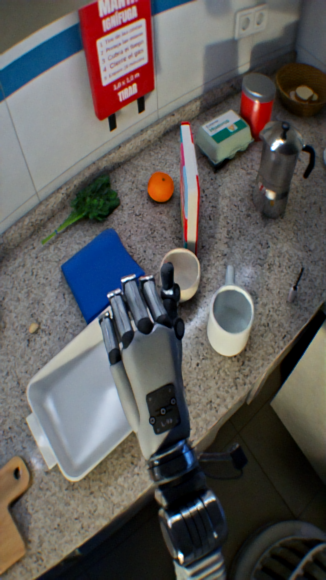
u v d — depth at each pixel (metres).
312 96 1.077
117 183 0.945
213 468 1.481
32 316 0.786
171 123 1.002
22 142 0.719
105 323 0.407
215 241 0.863
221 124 0.938
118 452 0.665
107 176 0.917
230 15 0.882
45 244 0.869
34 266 0.842
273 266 0.833
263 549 1.120
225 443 1.526
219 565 0.375
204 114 1.062
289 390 1.250
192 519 0.356
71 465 0.637
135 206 0.910
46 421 0.659
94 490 0.632
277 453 1.496
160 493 0.371
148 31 0.706
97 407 0.695
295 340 1.460
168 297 0.423
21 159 0.744
